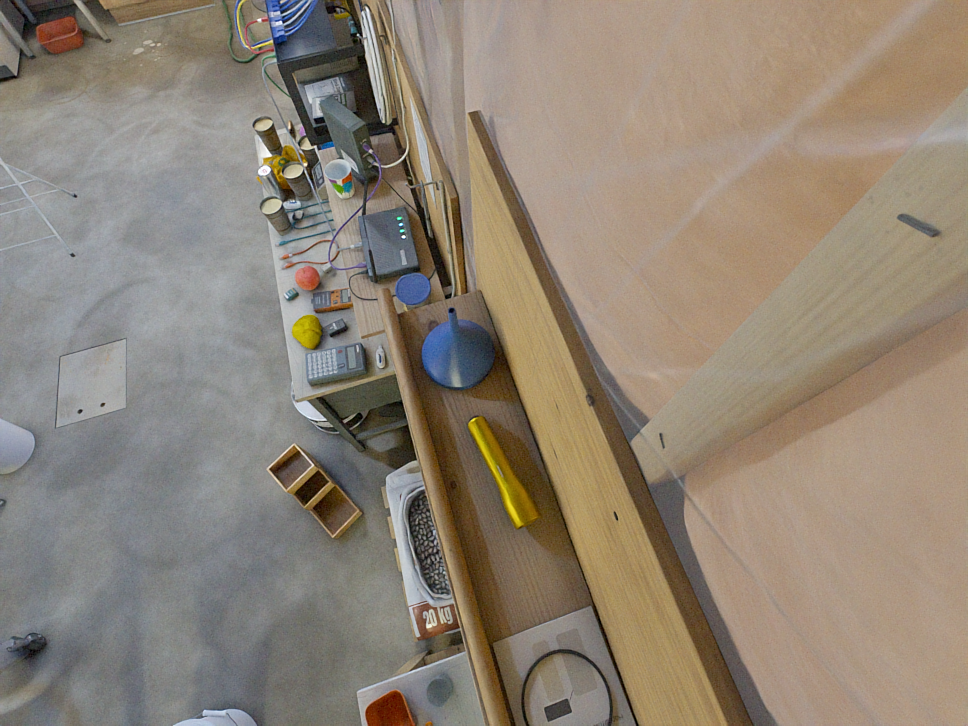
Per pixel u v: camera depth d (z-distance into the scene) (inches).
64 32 145.32
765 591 10.69
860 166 6.79
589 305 16.73
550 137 14.85
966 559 6.32
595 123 12.02
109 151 125.15
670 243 11.05
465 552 27.34
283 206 71.22
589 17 10.80
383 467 89.28
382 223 56.38
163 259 110.38
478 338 30.73
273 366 98.44
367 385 69.51
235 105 130.88
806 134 7.03
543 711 24.06
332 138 59.91
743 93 7.55
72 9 151.31
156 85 135.25
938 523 6.59
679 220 10.45
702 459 13.50
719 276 10.51
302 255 72.92
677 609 14.13
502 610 26.09
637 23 9.40
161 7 146.38
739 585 12.14
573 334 17.89
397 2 41.86
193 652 77.93
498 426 30.30
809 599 9.20
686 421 12.01
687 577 14.46
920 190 5.33
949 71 5.50
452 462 29.46
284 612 79.91
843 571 8.29
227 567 83.02
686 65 8.47
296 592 81.09
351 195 59.81
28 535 86.22
